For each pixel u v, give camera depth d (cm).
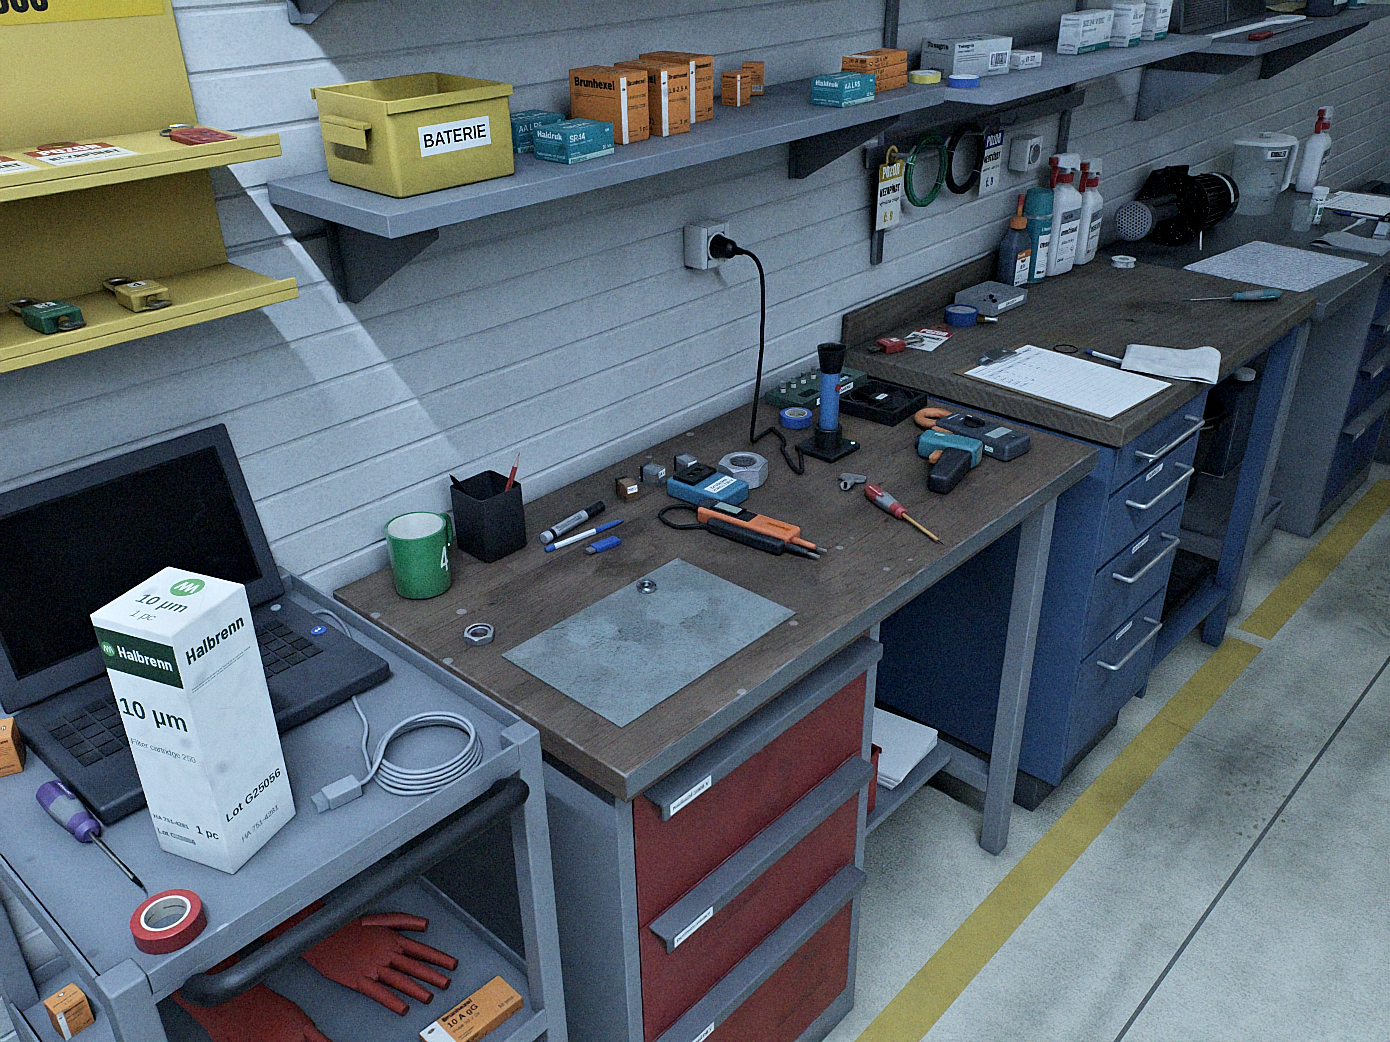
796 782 164.2
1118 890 228.4
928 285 248.8
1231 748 264.7
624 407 193.8
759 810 158.9
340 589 161.0
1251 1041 199.4
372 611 156.0
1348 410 330.8
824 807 165.6
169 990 98.0
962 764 233.6
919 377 224.2
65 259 123.3
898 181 225.0
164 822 108.6
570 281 176.3
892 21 211.8
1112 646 237.0
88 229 124.0
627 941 144.7
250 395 143.9
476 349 167.2
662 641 148.4
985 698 243.3
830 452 194.3
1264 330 239.6
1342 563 334.1
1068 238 271.9
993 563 229.4
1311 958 214.3
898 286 243.8
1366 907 224.6
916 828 243.5
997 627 234.5
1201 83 287.3
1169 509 235.9
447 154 130.8
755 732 146.5
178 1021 141.4
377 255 140.7
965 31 232.2
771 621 152.0
